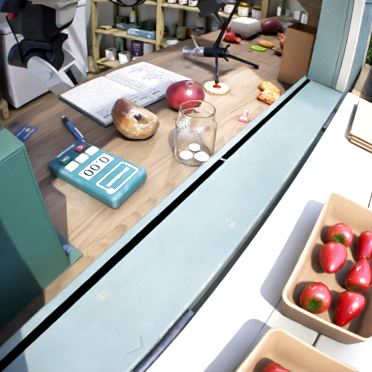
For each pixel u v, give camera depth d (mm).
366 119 520
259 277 298
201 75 865
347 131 512
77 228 452
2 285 296
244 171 413
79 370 216
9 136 265
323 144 473
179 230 337
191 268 304
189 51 944
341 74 613
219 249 322
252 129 489
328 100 599
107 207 487
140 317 262
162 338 251
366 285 259
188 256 314
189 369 228
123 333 249
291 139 477
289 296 273
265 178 406
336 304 257
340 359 228
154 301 275
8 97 2381
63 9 891
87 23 3037
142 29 2556
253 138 471
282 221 352
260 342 212
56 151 583
